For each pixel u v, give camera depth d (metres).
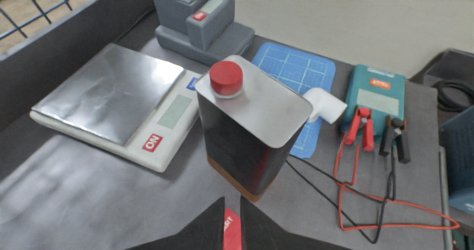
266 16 0.837
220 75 0.209
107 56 0.448
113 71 0.428
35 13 0.928
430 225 0.350
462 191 0.464
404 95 0.485
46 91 0.438
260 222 0.097
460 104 0.636
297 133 0.224
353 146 0.414
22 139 0.394
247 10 0.851
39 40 0.398
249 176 0.278
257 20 0.864
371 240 0.330
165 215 0.338
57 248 0.313
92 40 0.482
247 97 0.221
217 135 0.264
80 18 0.445
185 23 0.471
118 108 0.385
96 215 0.335
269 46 0.547
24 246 0.314
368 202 0.362
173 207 0.344
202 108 0.243
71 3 0.977
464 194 0.461
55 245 0.315
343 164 0.394
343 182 0.361
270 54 0.532
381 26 0.711
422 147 0.420
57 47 0.426
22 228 0.324
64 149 0.387
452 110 0.607
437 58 0.720
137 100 0.395
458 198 0.475
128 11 0.537
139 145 0.359
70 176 0.363
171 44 0.507
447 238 0.393
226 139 0.252
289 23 0.821
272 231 0.089
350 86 0.466
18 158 0.376
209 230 0.090
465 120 0.522
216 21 0.459
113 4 0.496
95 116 0.374
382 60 0.789
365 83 0.458
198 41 0.457
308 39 0.837
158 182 0.363
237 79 0.207
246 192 0.333
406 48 0.731
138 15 0.568
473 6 0.601
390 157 0.406
